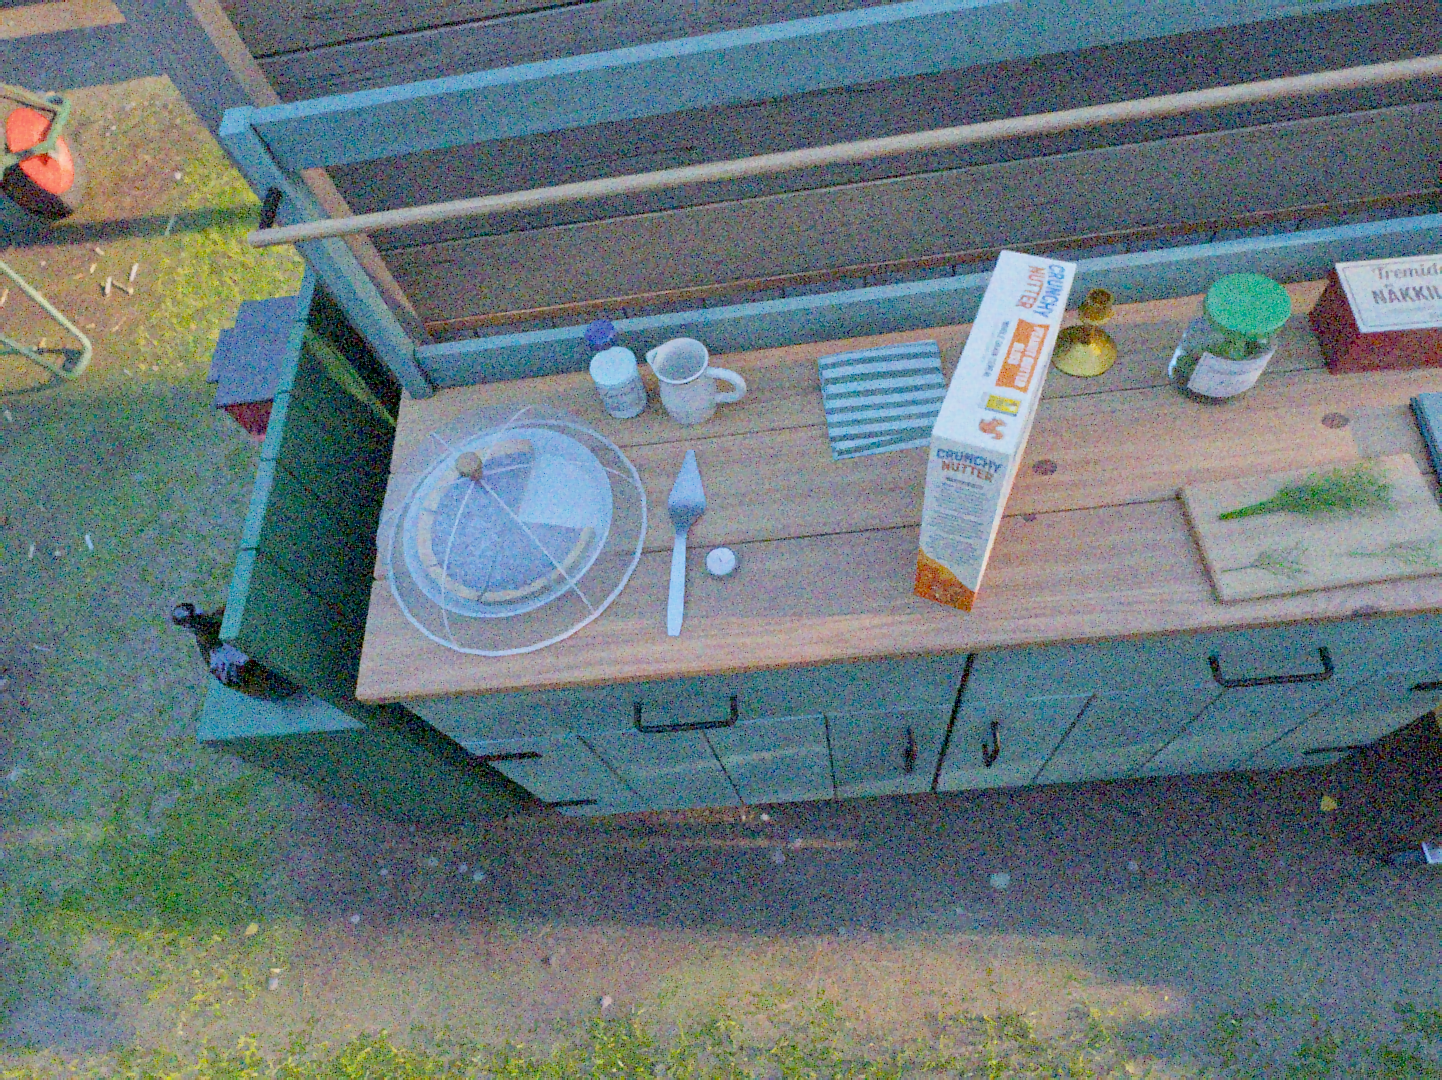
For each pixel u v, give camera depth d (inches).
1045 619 37.14
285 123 33.11
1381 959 59.06
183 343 100.90
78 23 134.64
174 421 95.82
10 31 136.54
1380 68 29.56
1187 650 39.92
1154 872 63.23
